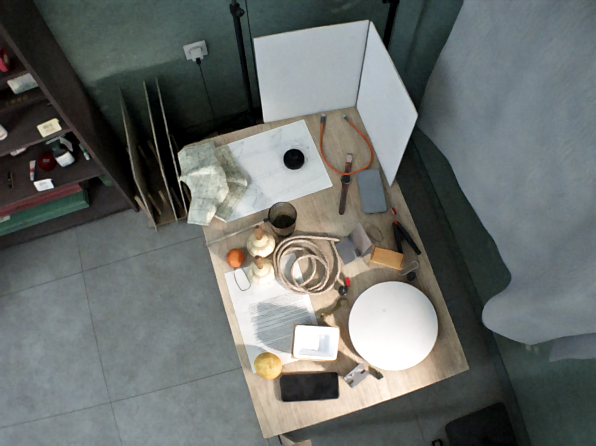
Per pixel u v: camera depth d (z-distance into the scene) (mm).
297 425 1347
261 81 1439
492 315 1285
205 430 2003
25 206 2125
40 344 2106
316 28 1272
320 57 1392
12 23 1170
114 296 2187
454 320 2163
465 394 2055
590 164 866
